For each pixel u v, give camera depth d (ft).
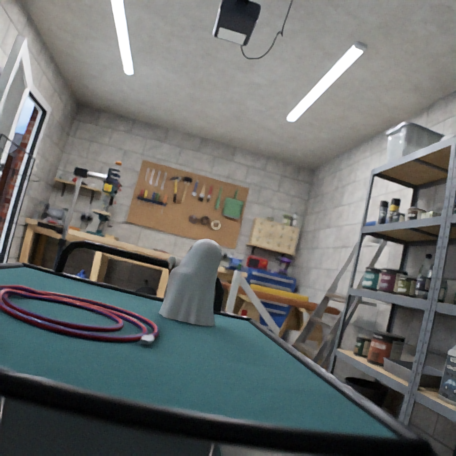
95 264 13.504
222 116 13.758
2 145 8.970
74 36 10.012
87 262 15.439
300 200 17.227
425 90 8.738
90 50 10.697
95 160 15.759
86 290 2.611
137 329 1.806
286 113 12.223
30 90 10.739
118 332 1.638
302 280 15.370
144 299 2.963
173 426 0.841
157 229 15.960
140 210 15.885
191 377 1.261
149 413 0.841
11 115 8.936
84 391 0.836
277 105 11.800
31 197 13.235
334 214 13.900
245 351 1.917
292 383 1.480
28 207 13.176
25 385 0.794
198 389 1.153
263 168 17.021
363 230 8.627
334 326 8.947
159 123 16.061
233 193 16.626
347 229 12.537
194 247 2.509
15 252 12.889
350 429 1.064
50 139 13.624
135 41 9.740
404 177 8.799
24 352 1.040
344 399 1.388
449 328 6.893
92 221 15.583
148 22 8.729
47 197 15.009
